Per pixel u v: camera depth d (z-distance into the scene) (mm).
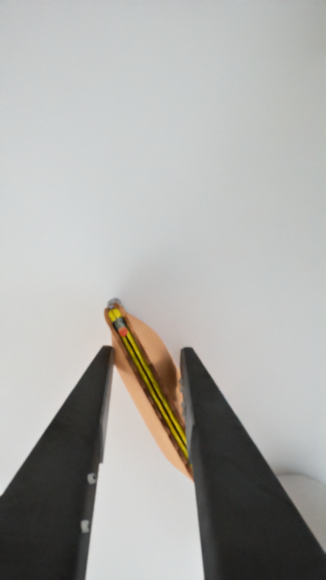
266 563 95
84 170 228
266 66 236
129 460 236
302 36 237
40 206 227
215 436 134
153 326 234
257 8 234
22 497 109
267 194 238
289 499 113
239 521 105
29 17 223
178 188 233
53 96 226
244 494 113
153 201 232
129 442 235
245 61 234
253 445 131
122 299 232
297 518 107
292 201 239
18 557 94
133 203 231
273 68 236
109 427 234
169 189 233
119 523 236
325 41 238
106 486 235
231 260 237
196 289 236
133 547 237
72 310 230
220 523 105
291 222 240
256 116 236
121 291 232
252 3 234
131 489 236
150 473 237
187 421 153
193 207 234
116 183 230
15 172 225
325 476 246
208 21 232
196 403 150
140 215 232
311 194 240
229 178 236
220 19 232
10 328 228
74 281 230
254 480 118
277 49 236
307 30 237
